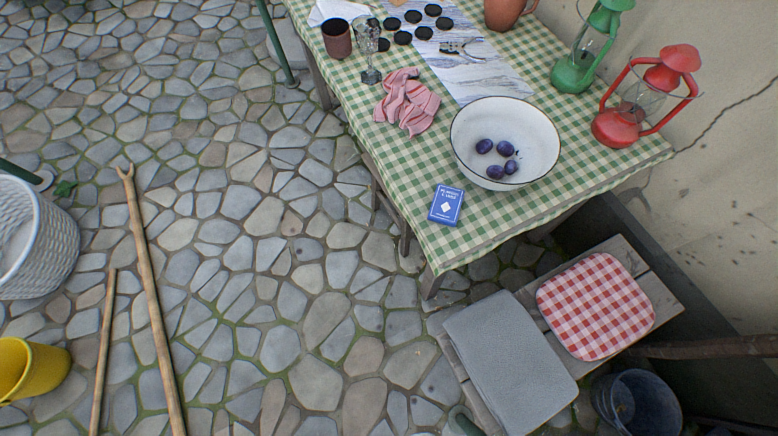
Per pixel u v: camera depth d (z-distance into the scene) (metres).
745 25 0.638
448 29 0.992
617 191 1.079
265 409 1.218
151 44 2.067
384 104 0.827
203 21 2.165
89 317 1.357
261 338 1.328
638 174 0.983
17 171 1.518
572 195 0.755
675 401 1.070
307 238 1.509
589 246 1.318
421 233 0.716
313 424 1.198
